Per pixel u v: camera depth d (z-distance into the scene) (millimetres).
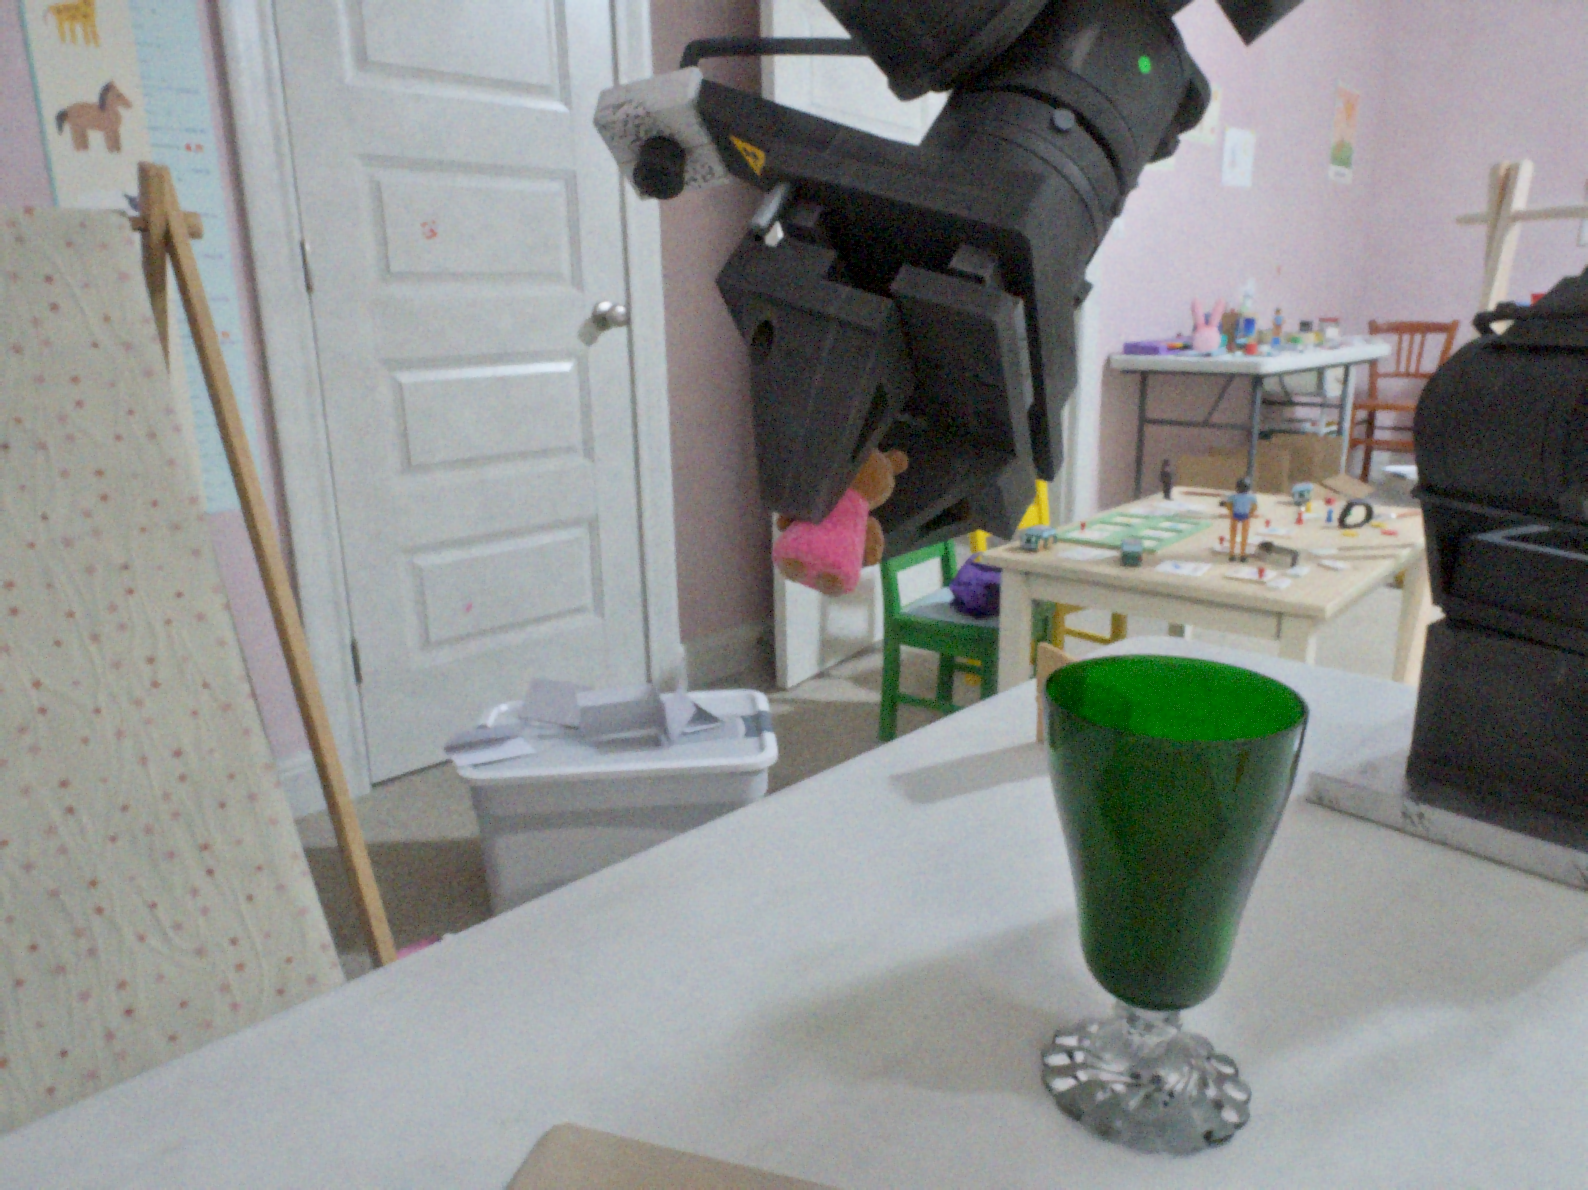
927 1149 289
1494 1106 301
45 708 1170
